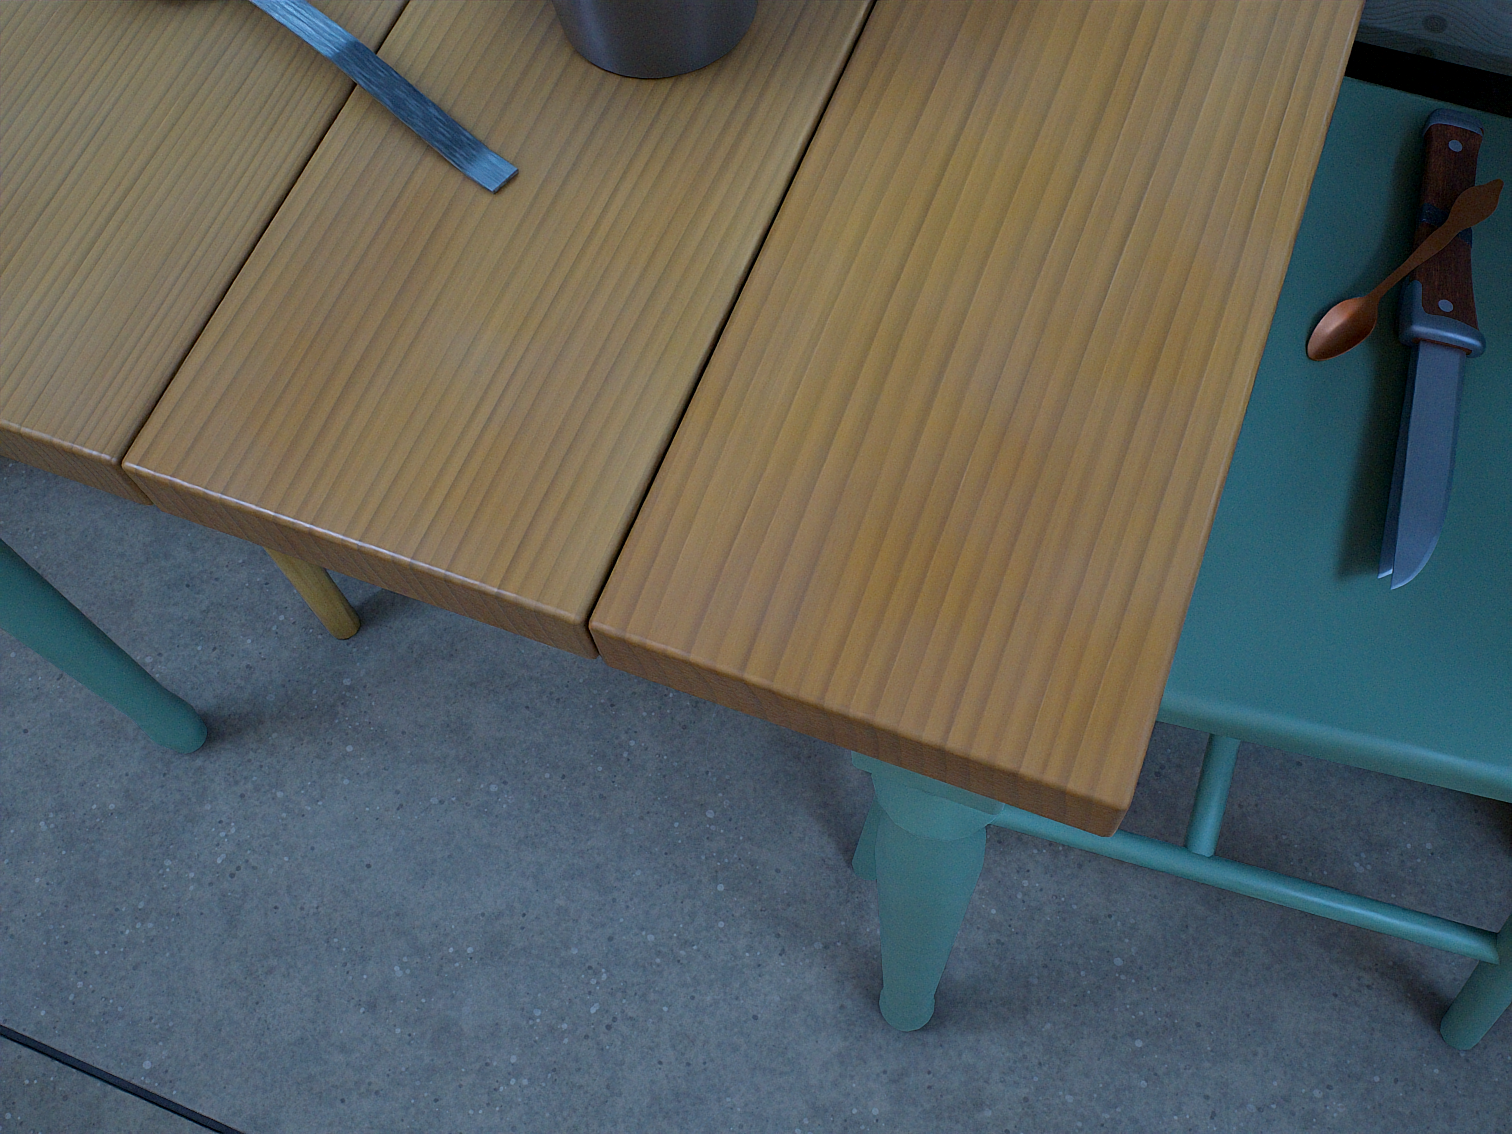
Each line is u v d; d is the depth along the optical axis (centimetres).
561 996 107.3
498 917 110.0
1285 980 104.4
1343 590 67.6
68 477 43.5
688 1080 104.3
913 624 37.1
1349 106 79.1
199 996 109.0
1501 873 106.4
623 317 41.6
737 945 108.0
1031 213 42.1
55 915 112.3
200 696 119.1
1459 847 107.4
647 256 42.4
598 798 113.3
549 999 107.3
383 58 46.3
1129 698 35.9
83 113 46.2
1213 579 68.3
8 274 43.7
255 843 113.6
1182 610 36.8
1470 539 68.3
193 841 114.0
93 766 117.2
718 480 39.2
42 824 115.4
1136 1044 103.3
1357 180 77.1
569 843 112.0
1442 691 65.3
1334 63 43.7
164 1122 105.4
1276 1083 101.6
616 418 40.2
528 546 38.8
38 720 119.2
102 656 101.1
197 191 44.5
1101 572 37.4
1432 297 70.5
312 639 120.5
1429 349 69.8
